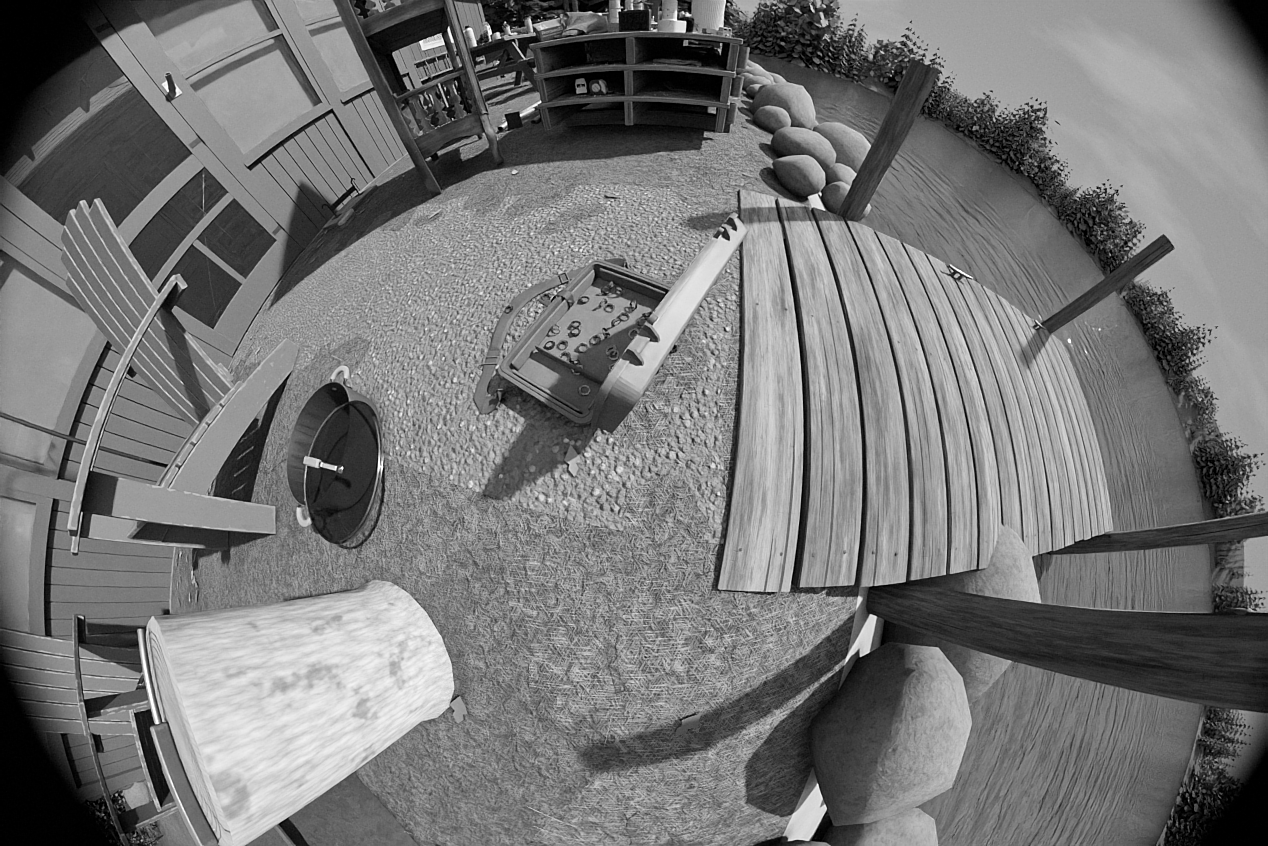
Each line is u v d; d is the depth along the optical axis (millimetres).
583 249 704
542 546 437
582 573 423
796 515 452
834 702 336
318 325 646
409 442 497
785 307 624
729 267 682
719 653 369
